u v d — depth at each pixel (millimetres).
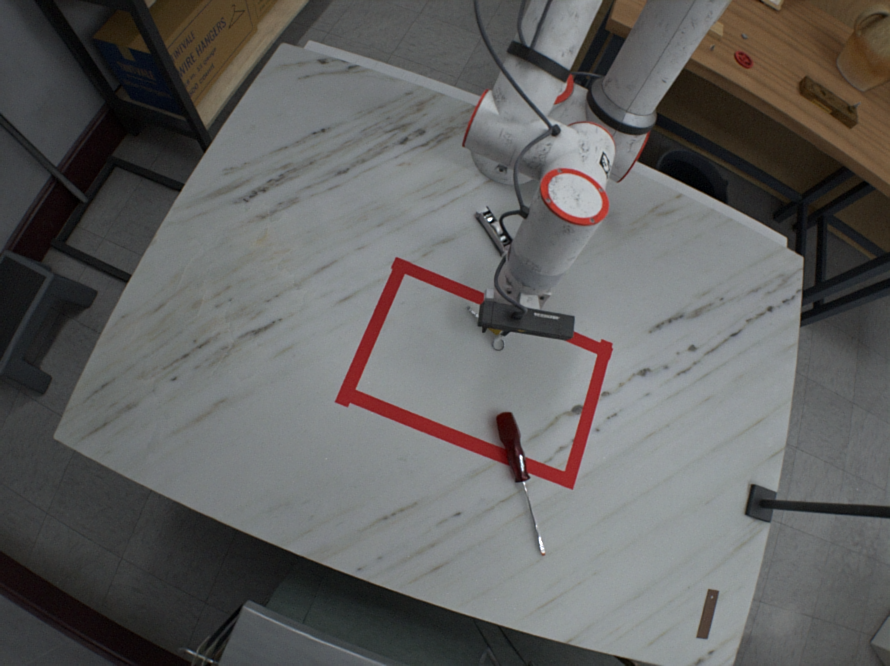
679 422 800
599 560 725
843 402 1685
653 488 765
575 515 740
